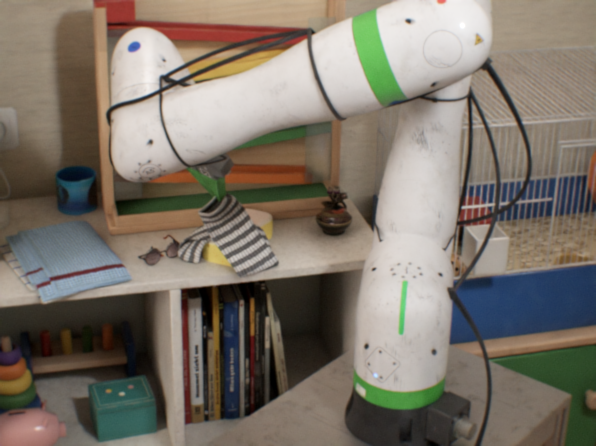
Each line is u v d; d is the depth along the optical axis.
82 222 2.107
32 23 2.130
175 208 2.172
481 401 1.817
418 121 1.713
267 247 2.001
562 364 2.172
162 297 2.086
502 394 1.835
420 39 1.458
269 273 2.004
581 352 2.172
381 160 2.330
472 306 2.101
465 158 2.475
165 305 2.053
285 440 1.721
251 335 2.168
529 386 1.856
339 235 2.124
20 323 2.348
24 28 2.130
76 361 2.299
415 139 1.726
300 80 1.513
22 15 2.119
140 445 2.160
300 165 2.256
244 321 2.158
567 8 2.384
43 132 2.223
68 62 2.178
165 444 2.165
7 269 1.987
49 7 2.125
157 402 2.286
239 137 1.573
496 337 2.144
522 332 2.154
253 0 2.097
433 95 1.688
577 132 2.516
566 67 2.241
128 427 2.172
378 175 2.356
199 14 2.084
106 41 2.010
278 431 1.740
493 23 2.357
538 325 2.157
